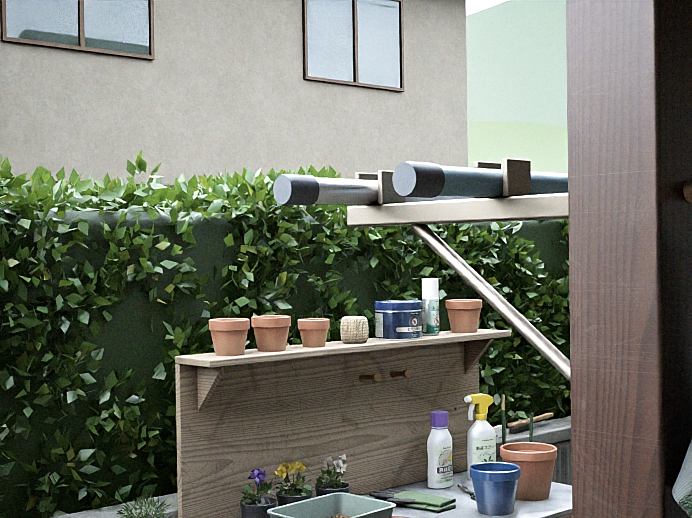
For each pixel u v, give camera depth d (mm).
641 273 934
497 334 3111
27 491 2447
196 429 2551
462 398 3200
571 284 991
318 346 2703
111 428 2562
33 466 2478
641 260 934
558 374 3813
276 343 2601
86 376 2566
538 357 3667
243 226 2913
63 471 2493
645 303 932
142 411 2697
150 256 2711
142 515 2359
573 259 989
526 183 1106
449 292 3480
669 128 931
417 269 3378
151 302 2716
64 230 2473
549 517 2677
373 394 2949
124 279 2598
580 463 988
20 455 2476
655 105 921
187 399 2534
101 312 2619
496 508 2671
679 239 942
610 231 958
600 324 968
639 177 934
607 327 962
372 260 3189
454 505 2754
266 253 2890
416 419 3065
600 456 971
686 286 950
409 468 3046
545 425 3637
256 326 2600
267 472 2697
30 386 2493
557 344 3846
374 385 2952
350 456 2890
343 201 1209
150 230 2697
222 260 2866
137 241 2628
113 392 2641
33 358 2444
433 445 2980
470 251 3484
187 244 2790
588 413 980
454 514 2694
